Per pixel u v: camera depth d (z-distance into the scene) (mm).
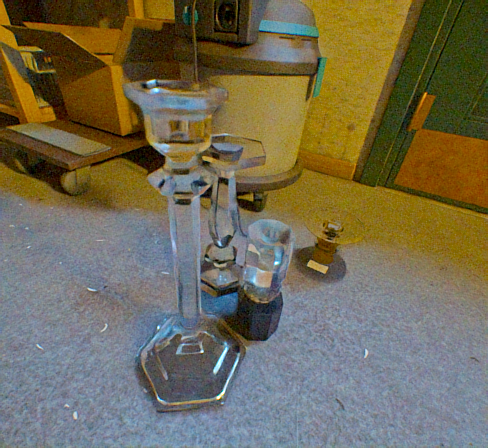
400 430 328
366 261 583
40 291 455
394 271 563
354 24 732
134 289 473
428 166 803
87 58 660
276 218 697
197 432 311
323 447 308
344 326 443
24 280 471
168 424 315
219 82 547
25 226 593
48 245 549
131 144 732
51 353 372
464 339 440
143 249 561
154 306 447
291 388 358
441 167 789
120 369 361
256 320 379
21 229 584
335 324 445
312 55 557
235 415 327
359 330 439
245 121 582
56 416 313
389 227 702
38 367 355
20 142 681
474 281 557
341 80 808
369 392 361
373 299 496
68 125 821
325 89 841
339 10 733
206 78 555
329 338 423
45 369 354
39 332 395
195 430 312
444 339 437
